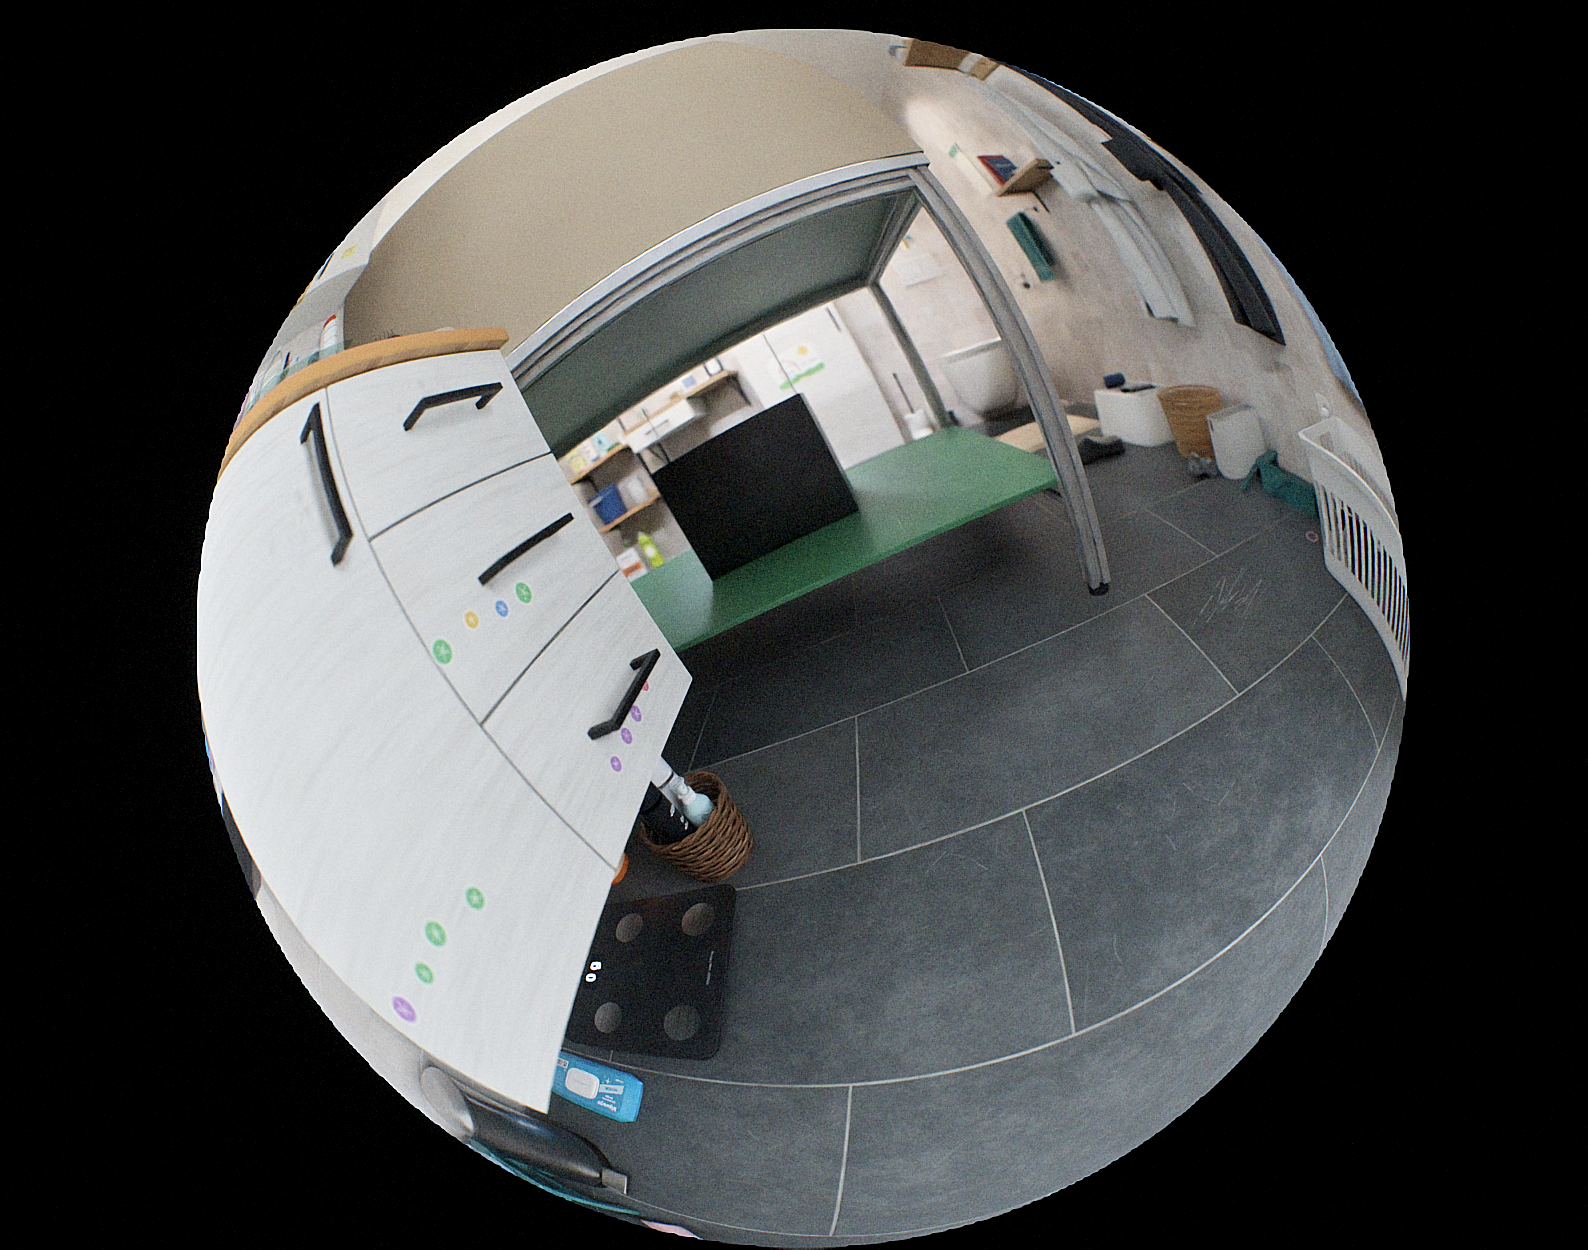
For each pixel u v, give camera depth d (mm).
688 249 576
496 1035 186
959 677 861
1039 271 1497
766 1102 345
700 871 688
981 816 595
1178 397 1072
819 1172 223
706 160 467
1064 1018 304
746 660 1353
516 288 570
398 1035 212
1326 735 285
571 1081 380
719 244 581
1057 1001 328
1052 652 782
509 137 275
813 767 851
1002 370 1993
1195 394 1013
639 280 601
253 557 117
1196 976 234
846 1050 388
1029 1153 149
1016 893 473
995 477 920
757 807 827
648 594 1525
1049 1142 151
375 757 221
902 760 761
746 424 1068
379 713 237
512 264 541
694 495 1151
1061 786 562
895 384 2526
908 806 675
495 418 447
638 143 422
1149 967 291
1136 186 472
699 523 1184
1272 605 517
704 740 1103
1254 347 562
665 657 645
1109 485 1174
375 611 255
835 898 594
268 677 132
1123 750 544
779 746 951
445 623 327
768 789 856
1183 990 233
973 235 540
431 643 306
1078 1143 119
